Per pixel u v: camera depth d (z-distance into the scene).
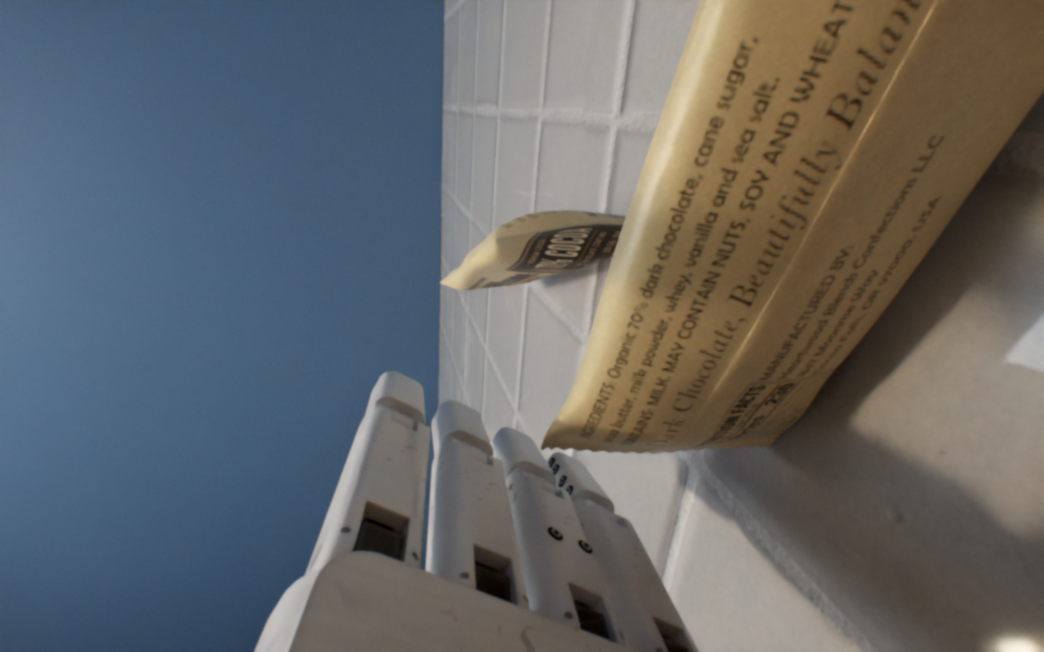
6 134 0.579
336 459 0.860
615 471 0.226
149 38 0.582
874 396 0.107
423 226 0.751
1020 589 0.084
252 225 0.686
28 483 0.733
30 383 0.684
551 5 0.282
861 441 0.111
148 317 0.694
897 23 0.060
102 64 0.579
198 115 0.623
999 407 0.086
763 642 0.142
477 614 0.064
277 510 0.865
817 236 0.078
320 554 0.073
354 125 0.675
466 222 0.556
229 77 0.617
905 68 0.063
